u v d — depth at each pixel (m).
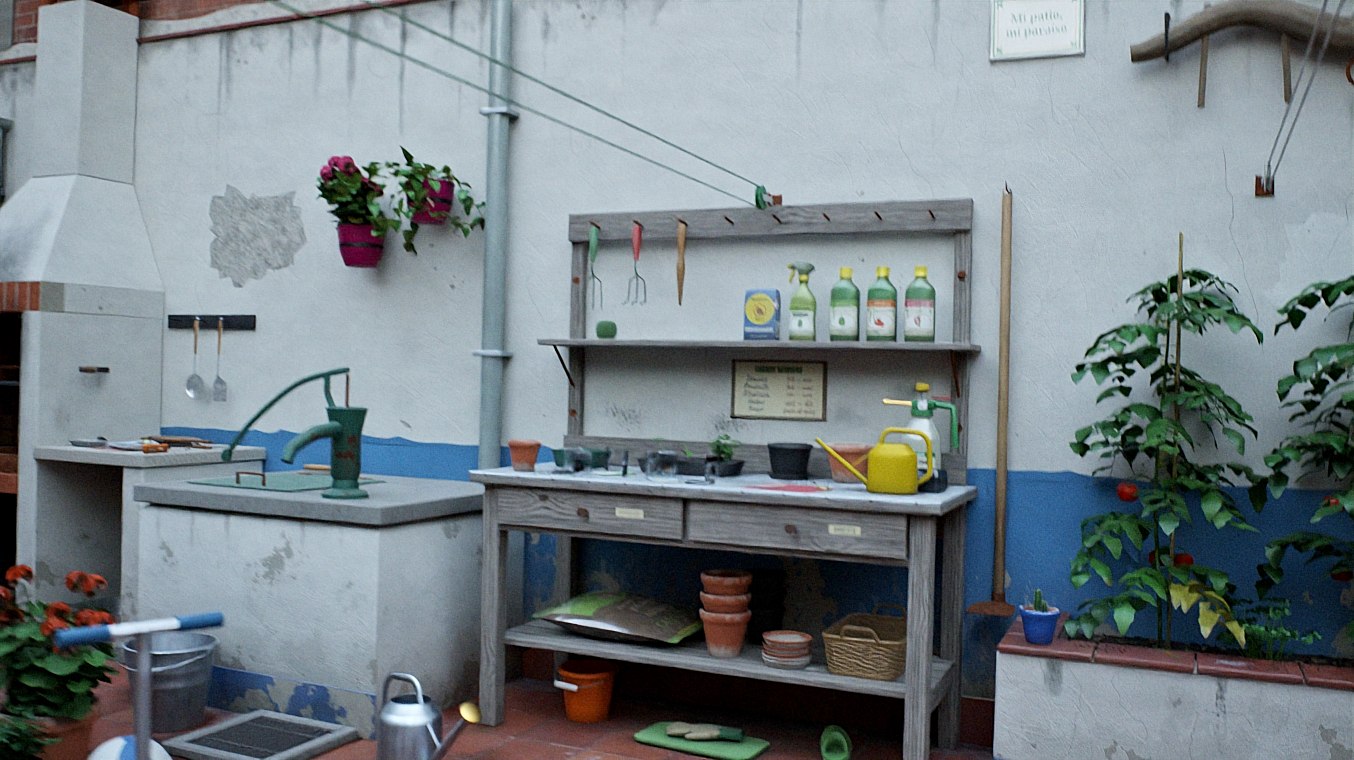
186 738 3.328
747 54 3.921
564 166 4.212
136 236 5.025
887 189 3.715
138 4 5.130
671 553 4.016
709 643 3.509
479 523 3.977
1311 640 2.823
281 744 3.324
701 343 3.757
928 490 3.296
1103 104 3.443
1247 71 3.280
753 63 3.911
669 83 4.041
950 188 3.631
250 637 3.698
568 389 4.149
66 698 2.862
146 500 3.879
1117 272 3.422
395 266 4.523
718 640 3.483
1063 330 3.485
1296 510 3.215
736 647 3.495
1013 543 3.538
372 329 4.566
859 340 3.748
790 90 3.855
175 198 5.027
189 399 4.976
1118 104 3.426
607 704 3.749
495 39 4.226
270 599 3.664
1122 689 2.890
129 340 4.876
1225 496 3.184
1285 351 3.232
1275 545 2.977
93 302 4.707
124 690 3.921
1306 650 3.199
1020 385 3.536
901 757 3.447
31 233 4.712
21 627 2.856
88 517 4.706
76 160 4.865
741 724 3.747
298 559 3.617
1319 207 3.200
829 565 3.780
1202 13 3.245
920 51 3.675
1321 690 2.704
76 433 4.646
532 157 4.269
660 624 3.610
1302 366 2.966
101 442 4.529
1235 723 2.780
